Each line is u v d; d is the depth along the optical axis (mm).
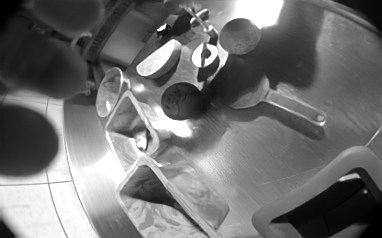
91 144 419
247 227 178
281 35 175
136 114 355
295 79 167
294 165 159
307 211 327
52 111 423
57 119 416
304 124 158
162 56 293
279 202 155
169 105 230
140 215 211
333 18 112
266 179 179
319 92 146
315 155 144
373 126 93
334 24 115
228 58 232
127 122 364
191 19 295
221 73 239
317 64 145
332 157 128
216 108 239
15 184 165
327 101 139
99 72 630
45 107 408
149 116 284
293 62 167
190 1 251
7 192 134
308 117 144
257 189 184
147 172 210
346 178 295
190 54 284
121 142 342
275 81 185
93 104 596
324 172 127
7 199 123
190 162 259
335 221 228
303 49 156
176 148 282
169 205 260
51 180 250
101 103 430
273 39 184
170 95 231
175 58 292
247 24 149
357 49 100
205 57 241
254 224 165
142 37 778
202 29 271
